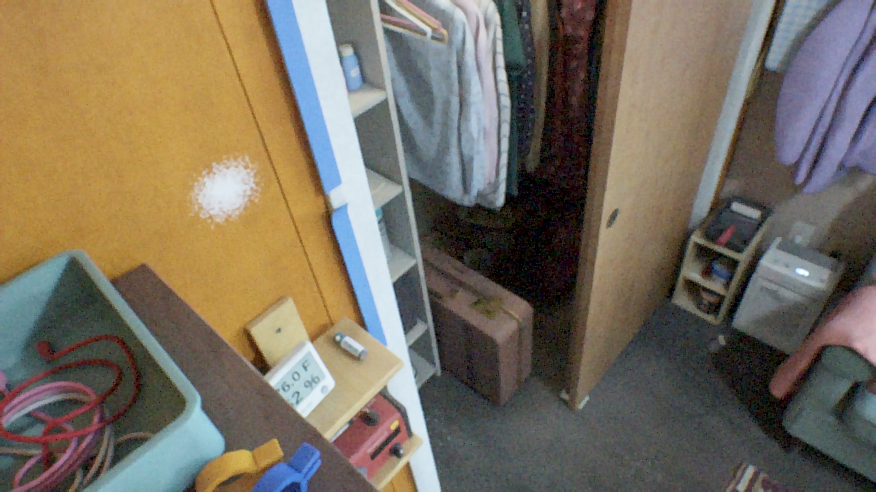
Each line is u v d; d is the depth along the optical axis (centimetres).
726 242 207.6
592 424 208.4
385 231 174.3
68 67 40.7
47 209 43.7
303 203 63.2
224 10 47.3
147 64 44.6
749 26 168.8
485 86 141.9
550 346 234.3
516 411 215.1
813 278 196.4
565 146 212.9
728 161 217.2
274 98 54.6
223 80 49.9
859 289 164.4
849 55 160.8
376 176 160.4
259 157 56.2
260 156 56.2
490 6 134.0
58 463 34.0
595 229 147.1
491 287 200.5
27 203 42.4
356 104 135.9
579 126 198.7
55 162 42.7
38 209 43.2
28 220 43.0
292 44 51.8
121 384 40.5
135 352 42.5
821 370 162.8
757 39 170.6
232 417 38.1
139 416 38.5
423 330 204.4
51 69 39.9
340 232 67.6
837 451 175.0
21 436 34.6
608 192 138.5
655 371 221.3
